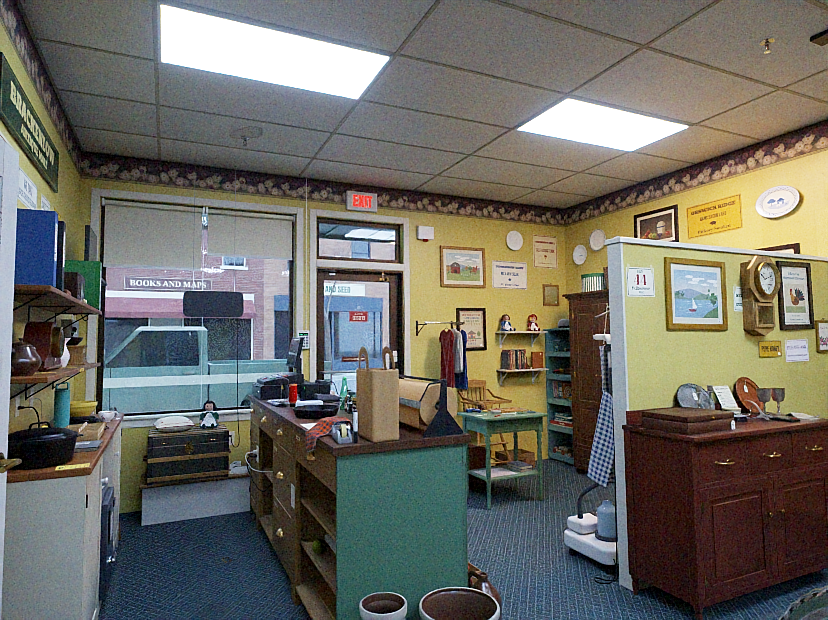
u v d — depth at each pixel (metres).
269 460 3.951
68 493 2.004
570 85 3.346
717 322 3.309
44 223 2.056
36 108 2.881
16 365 2.053
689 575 2.543
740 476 2.666
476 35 2.786
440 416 2.351
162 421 4.133
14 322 2.544
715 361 3.290
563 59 3.034
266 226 5.002
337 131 4.035
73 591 1.990
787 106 3.683
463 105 3.614
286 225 5.083
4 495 1.724
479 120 3.863
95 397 4.315
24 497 1.947
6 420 1.733
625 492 2.937
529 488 4.900
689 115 3.815
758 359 3.466
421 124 3.921
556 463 5.881
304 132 4.046
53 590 1.965
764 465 2.750
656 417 2.736
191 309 4.539
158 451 4.017
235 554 3.441
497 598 2.444
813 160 3.970
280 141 4.222
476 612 2.186
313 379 5.033
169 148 4.346
